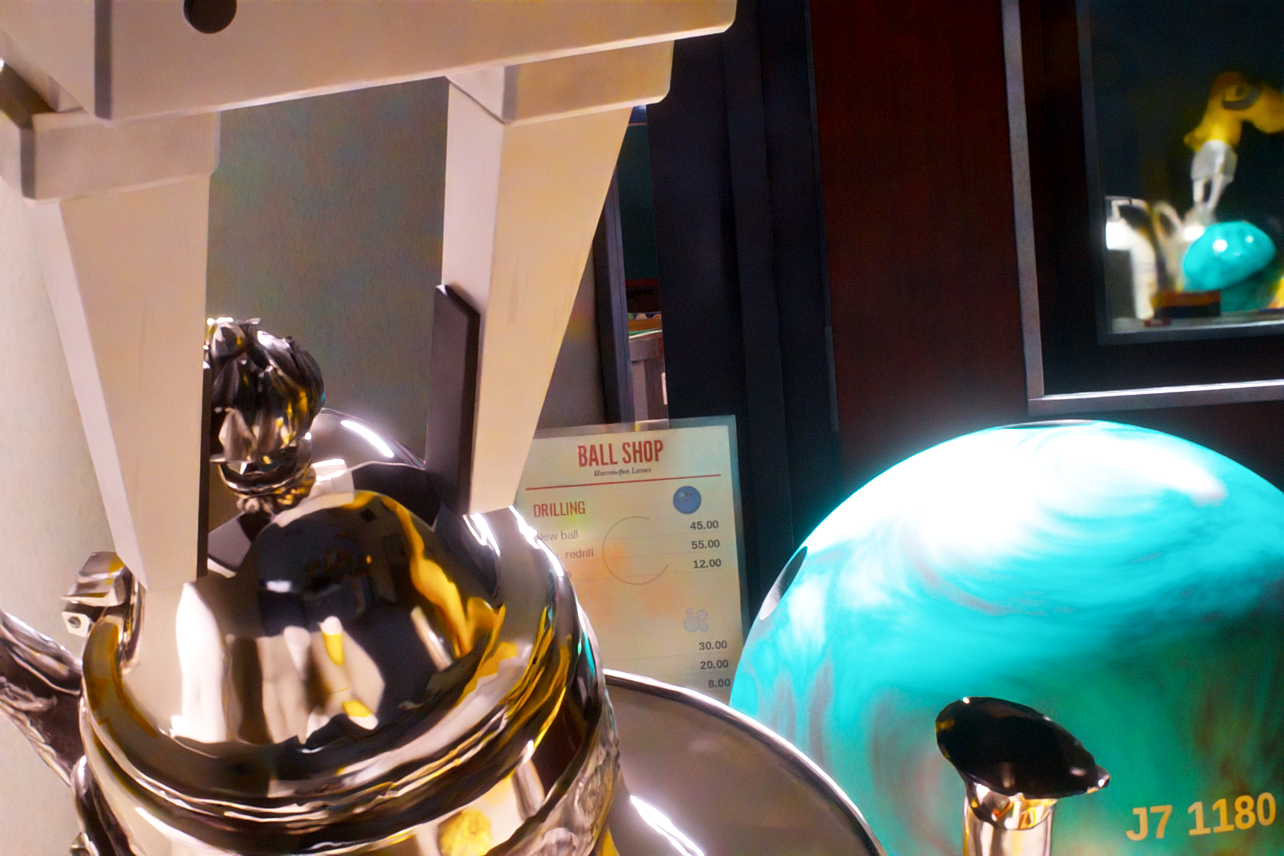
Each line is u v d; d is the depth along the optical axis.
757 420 3.244
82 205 0.376
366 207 1.642
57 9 0.354
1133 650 0.885
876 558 0.929
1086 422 0.984
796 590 0.953
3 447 1.155
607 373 2.191
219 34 0.353
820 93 3.167
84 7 0.347
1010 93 3.147
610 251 2.191
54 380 1.207
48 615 1.187
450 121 0.417
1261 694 0.889
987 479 0.933
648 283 19.119
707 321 3.259
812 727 0.919
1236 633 0.893
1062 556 0.901
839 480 3.268
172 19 0.349
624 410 2.206
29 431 1.180
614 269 2.201
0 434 1.153
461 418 0.427
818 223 3.229
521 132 0.406
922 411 3.180
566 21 0.378
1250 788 0.883
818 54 3.165
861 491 0.977
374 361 1.640
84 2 0.347
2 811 1.134
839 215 3.174
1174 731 0.879
